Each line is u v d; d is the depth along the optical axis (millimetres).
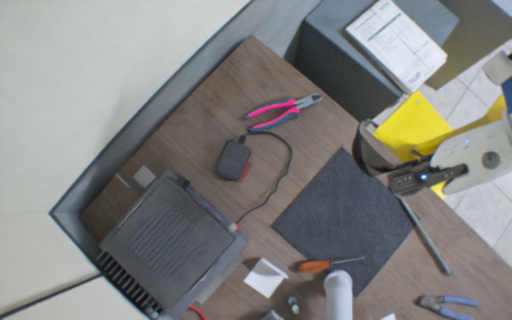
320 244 722
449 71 1508
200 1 562
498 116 887
